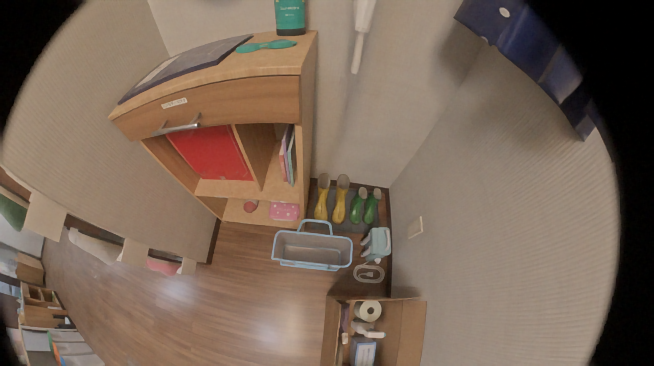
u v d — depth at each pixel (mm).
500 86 165
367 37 292
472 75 248
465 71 264
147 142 366
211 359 757
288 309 874
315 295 899
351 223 1026
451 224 462
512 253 212
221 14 220
